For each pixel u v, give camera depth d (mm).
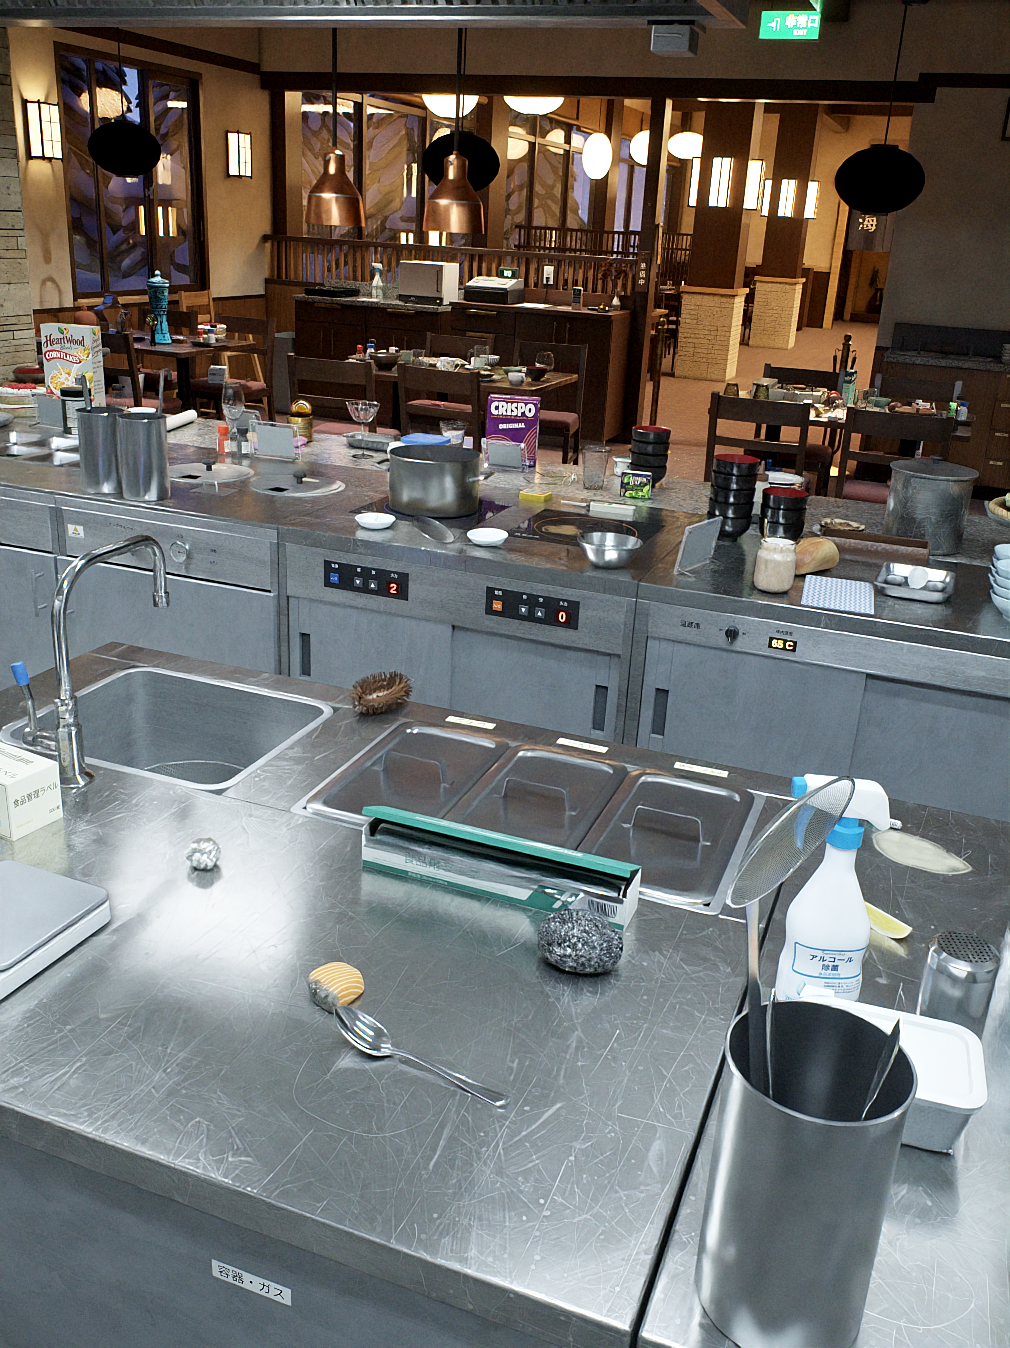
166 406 6706
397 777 1602
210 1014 1114
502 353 8345
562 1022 1131
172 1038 1079
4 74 4086
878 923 1309
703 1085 1058
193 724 1923
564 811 1536
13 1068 1031
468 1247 878
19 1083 1014
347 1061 1063
